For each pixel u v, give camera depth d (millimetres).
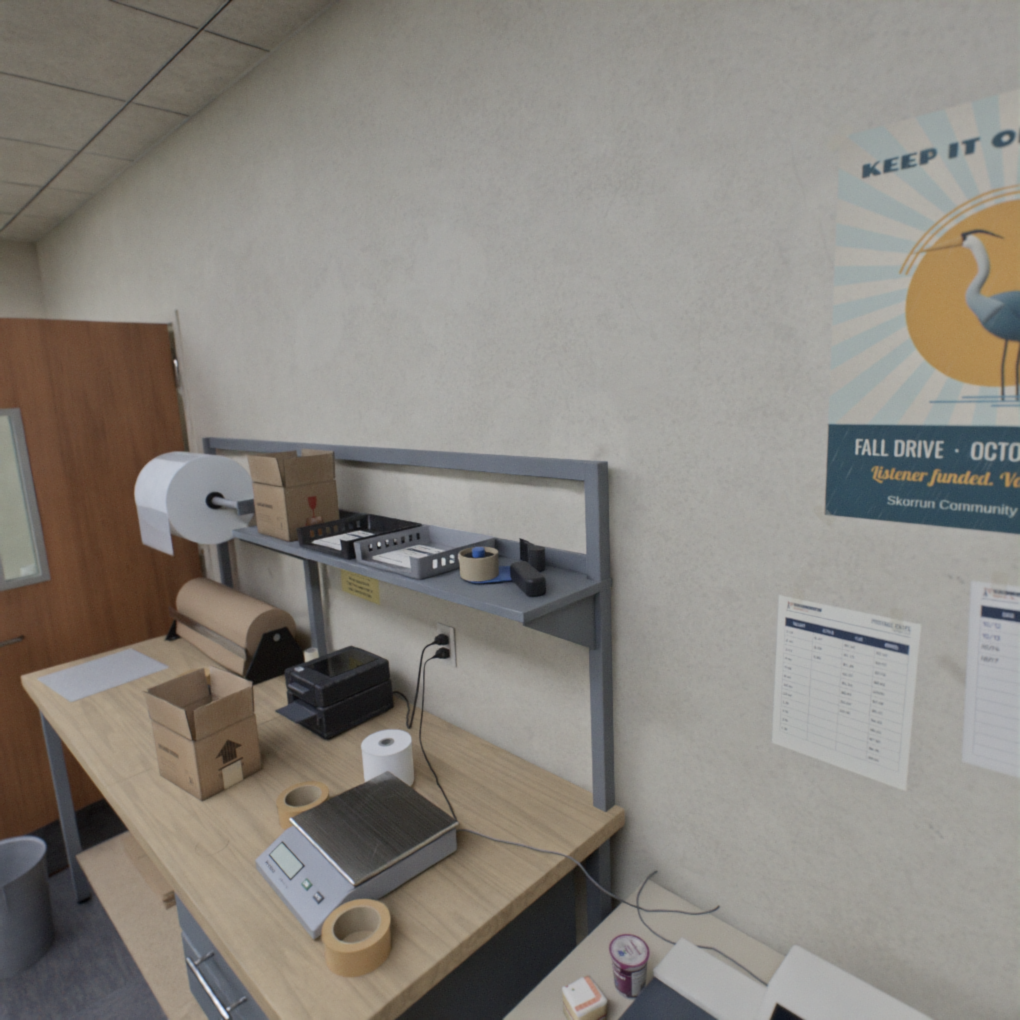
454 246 1574
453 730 1827
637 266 1245
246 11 1740
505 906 1209
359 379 1939
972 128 869
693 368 1201
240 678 1672
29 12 1698
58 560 2563
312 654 2146
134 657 2439
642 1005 1115
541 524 1528
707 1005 1096
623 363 1302
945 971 1070
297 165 1978
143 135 2532
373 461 1870
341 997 1043
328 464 1890
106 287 3355
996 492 916
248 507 2092
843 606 1086
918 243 931
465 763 1666
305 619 2434
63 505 2562
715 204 1123
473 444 1643
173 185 2603
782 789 1216
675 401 1237
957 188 890
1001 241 868
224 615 2297
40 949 2248
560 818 1441
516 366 1500
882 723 1073
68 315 3907
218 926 1194
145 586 2826
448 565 1472
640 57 1172
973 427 922
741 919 1326
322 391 2091
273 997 1049
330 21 1758
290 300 2134
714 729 1296
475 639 1765
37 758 2559
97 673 2313
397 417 1842
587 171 1286
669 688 1354
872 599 1053
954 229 900
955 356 923
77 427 2579
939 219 910
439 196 1581
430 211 1612
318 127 1873
